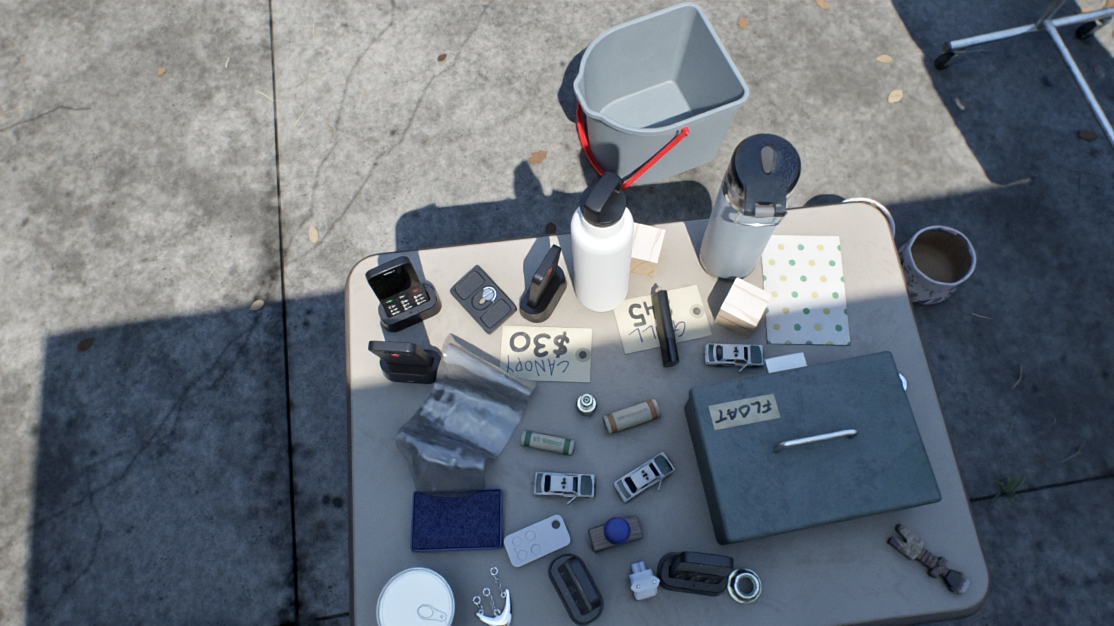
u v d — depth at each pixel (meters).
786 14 2.116
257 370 1.774
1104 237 1.879
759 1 2.132
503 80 2.046
